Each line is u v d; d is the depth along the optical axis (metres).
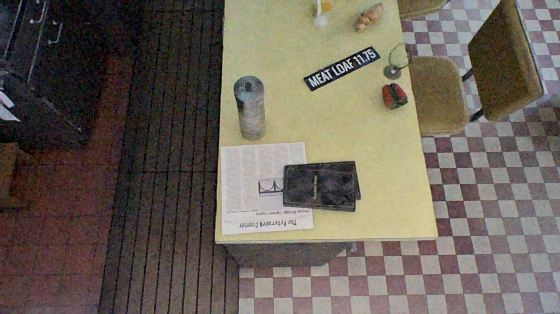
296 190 1.168
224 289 1.972
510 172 2.232
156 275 1.993
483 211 2.142
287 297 1.960
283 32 1.432
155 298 1.952
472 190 2.188
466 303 1.959
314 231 1.153
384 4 1.489
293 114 1.302
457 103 1.647
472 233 2.095
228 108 1.308
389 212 1.178
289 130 1.279
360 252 2.049
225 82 1.347
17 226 2.080
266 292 1.968
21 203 2.052
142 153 2.249
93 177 2.190
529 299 1.970
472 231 2.099
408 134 1.279
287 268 2.014
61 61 1.835
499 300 1.967
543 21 2.657
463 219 2.124
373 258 2.038
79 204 2.130
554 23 2.651
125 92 2.403
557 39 2.600
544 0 2.728
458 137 2.313
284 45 1.410
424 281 1.997
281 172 1.217
